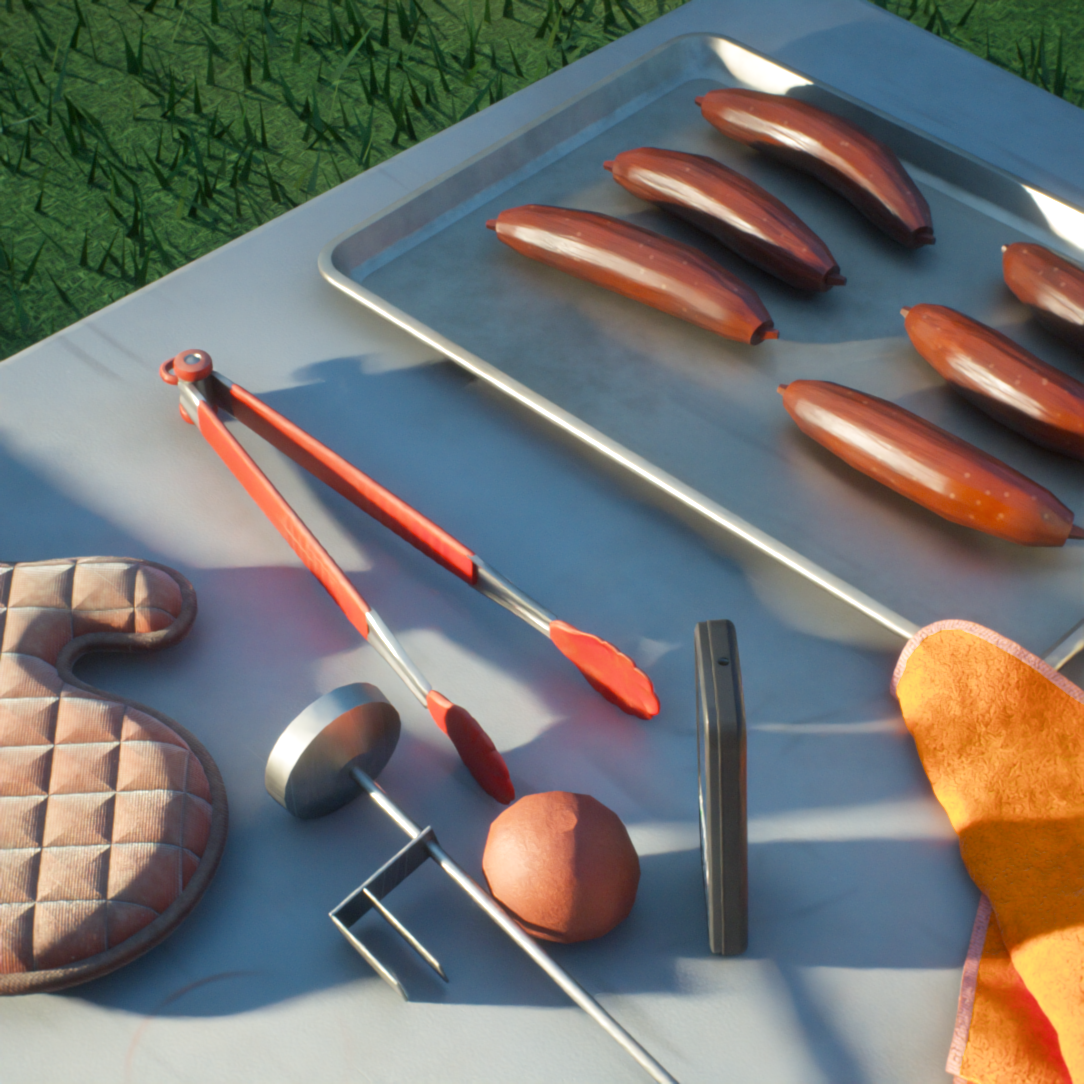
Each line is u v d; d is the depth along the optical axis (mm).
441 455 1032
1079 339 1056
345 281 1089
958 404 1050
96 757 875
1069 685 912
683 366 1070
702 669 771
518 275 1118
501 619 961
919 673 918
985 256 1125
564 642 931
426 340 1061
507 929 828
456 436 1040
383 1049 817
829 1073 809
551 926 829
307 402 1057
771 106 1163
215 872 854
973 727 901
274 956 845
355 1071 811
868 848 877
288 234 1145
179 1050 817
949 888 864
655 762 907
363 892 840
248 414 1028
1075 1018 797
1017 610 960
